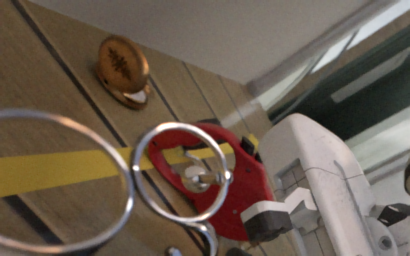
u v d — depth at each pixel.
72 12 0.276
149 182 0.293
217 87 0.557
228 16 0.416
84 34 0.287
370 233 0.198
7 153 0.186
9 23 0.220
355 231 0.173
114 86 0.279
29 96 0.213
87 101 0.260
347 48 2.015
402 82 4.486
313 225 0.161
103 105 0.275
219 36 0.455
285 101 2.205
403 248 0.198
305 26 0.592
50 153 0.211
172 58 0.436
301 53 0.715
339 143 0.198
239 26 0.458
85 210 0.219
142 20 0.334
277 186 0.169
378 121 4.794
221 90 0.571
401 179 0.905
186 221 0.076
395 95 4.582
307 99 2.471
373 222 0.198
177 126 0.068
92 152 0.244
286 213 0.129
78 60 0.268
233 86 0.647
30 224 0.182
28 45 0.227
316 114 3.939
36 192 0.193
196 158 0.370
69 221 0.205
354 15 0.666
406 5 1.866
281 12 0.486
